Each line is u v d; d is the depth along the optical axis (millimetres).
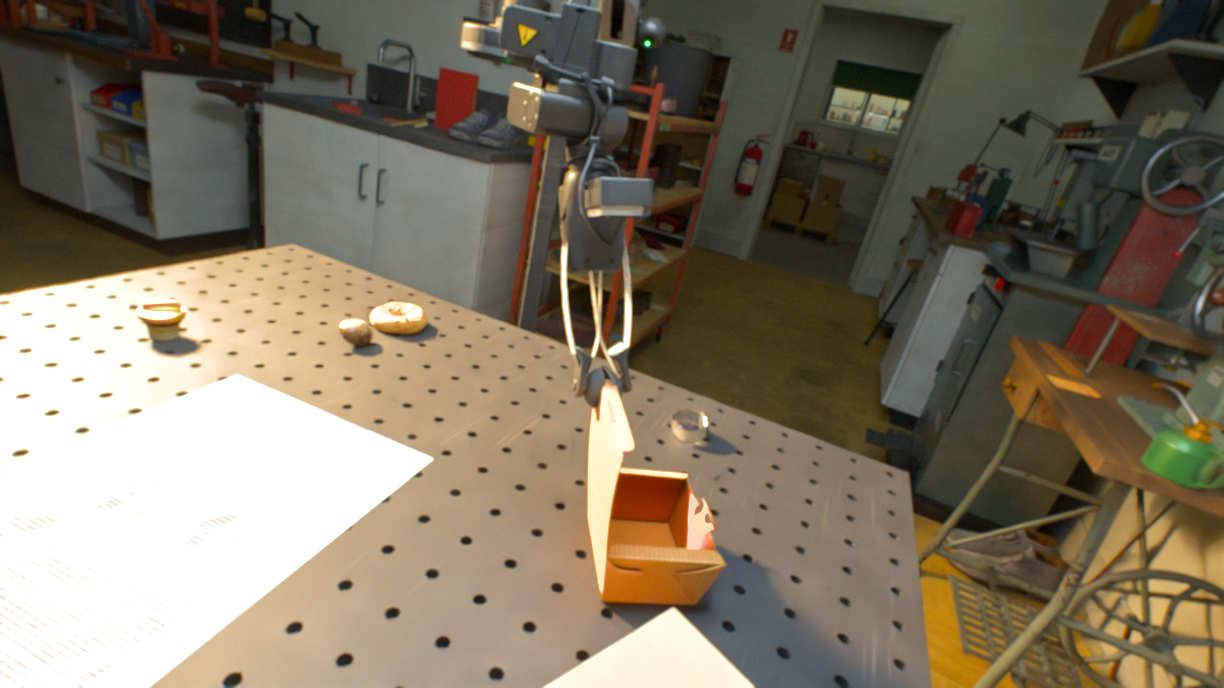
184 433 644
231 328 873
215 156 2933
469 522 606
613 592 539
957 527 2074
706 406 942
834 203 6870
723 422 904
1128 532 1755
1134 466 969
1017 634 1459
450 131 2153
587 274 2270
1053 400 1224
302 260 1176
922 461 2206
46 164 2975
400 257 2309
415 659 459
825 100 8999
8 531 492
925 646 573
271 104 2355
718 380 2838
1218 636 1327
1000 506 2055
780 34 4695
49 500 528
